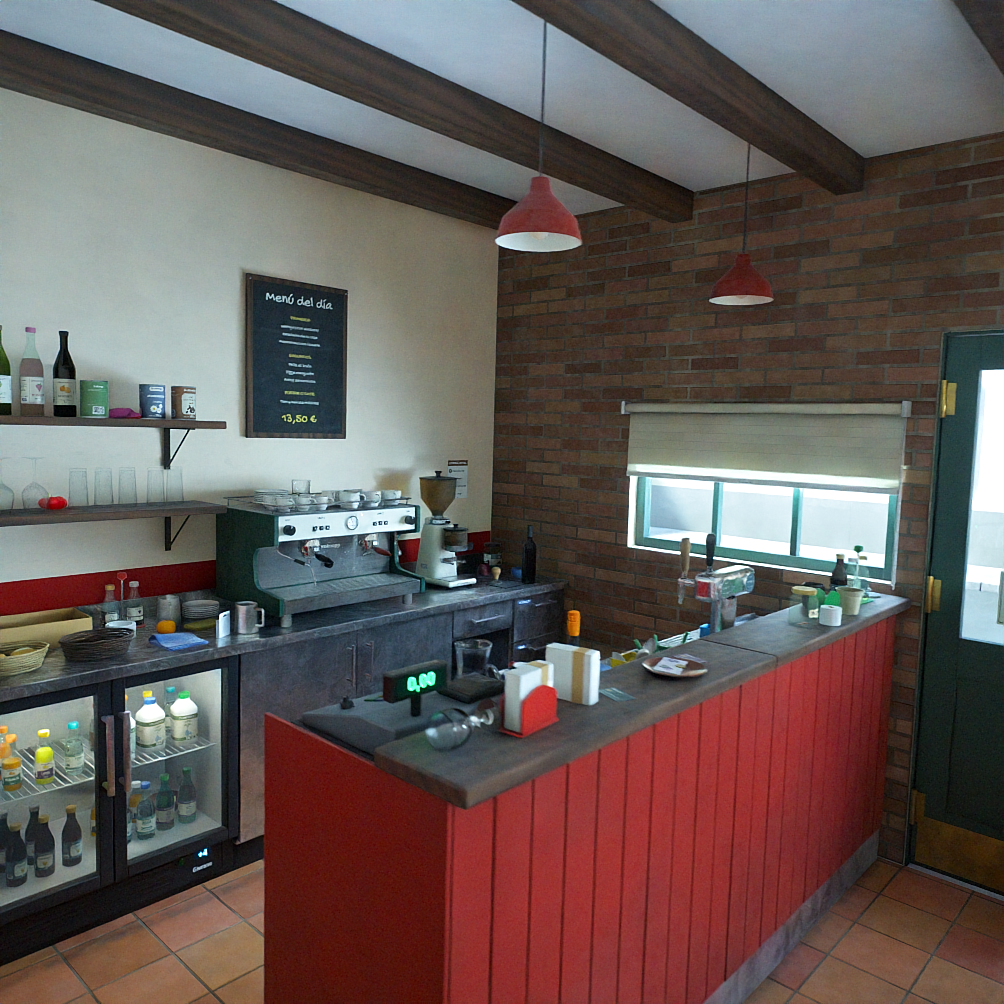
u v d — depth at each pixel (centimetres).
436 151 329.4
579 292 421.2
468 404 450.9
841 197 329.8
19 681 243.4
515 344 452.7
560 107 280.8
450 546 398.6
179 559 335.9
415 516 363.6
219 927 273.2
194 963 254.7
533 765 151.7
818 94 264.2
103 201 303.3
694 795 209.6
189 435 334.8
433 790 144.3
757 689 232.1
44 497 290.5
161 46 243.2
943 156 304.1
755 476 358.2
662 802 197.7
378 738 168.2
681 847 206.7
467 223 439.5
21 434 289.4
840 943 273.9
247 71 258.9
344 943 166.4
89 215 300.1
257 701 302.6
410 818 150.2
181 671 279.8
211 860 298.9
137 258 314.0
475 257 445.9
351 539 359.6
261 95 277.7
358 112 290.4
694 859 212.3
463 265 439.8
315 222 370.5
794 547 356.4
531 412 447.3
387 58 242.3
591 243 415.0
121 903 275.1
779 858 254.2
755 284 276.8
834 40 227.9
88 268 301.3
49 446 296.4
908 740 321.7
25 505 292.2
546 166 303.9
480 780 142.4
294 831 177.3
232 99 281.9
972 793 309.3
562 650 185.2
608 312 409.5
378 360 402.9
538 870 163.7
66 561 303.8
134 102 263.2
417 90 251.6
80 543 307.0
